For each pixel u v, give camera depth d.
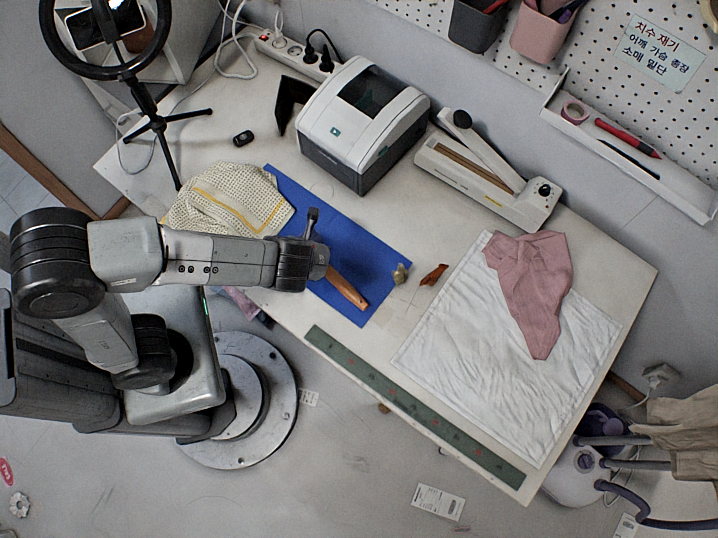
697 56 0.560
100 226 0.469
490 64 0.848
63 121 1.372
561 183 1.011
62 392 0.693
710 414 0.553
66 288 0.424
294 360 1.653
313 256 0.753
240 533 1.446
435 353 0.917
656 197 0.846
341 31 1.078
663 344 1.211
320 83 1.158
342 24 1.054
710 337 1.039
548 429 0.860
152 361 0.766
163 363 0.782
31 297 0.414
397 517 1.464
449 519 1.458
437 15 0.831
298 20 1.144
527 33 0.657
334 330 0.937
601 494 1.298
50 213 0.436
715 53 0.537
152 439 1.555
